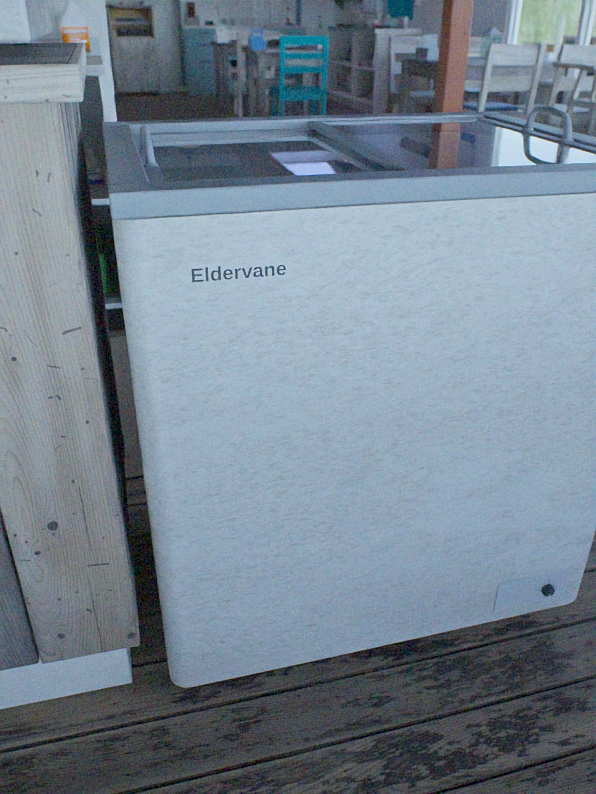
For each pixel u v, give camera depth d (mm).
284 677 1207
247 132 1240
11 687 1123
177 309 814
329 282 849
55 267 742
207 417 896
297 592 1094
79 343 791
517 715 1140
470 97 5739
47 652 1002
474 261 889
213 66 9831
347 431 967
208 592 1044
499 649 1262
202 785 1032
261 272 819
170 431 891
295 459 966
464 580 1188
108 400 989
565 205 885
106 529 925
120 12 9634
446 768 1058
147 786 1031
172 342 833
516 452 1073
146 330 818
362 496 1032
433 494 1069
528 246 900
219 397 886
